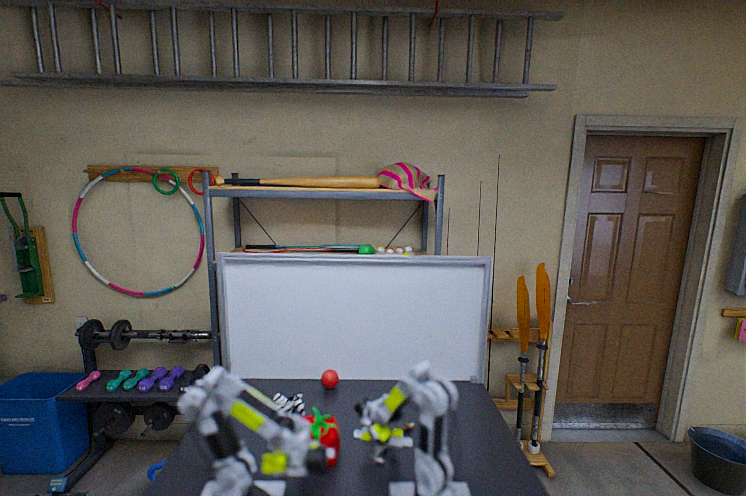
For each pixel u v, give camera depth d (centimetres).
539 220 219.7
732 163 214.4
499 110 207.9
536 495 113.8
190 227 216.3
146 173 208.5
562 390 252.7
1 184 209.7
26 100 202.0
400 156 211.4
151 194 212.4
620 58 204.3
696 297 230.2
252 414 92.5
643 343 247.9
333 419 130.8
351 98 205.2
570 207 217.1
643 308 243.2
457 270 170.3
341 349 176.6
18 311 223.3
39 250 214.8
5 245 216.0
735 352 237.8
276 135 208.0
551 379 236.9
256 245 203.6
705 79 207.2
